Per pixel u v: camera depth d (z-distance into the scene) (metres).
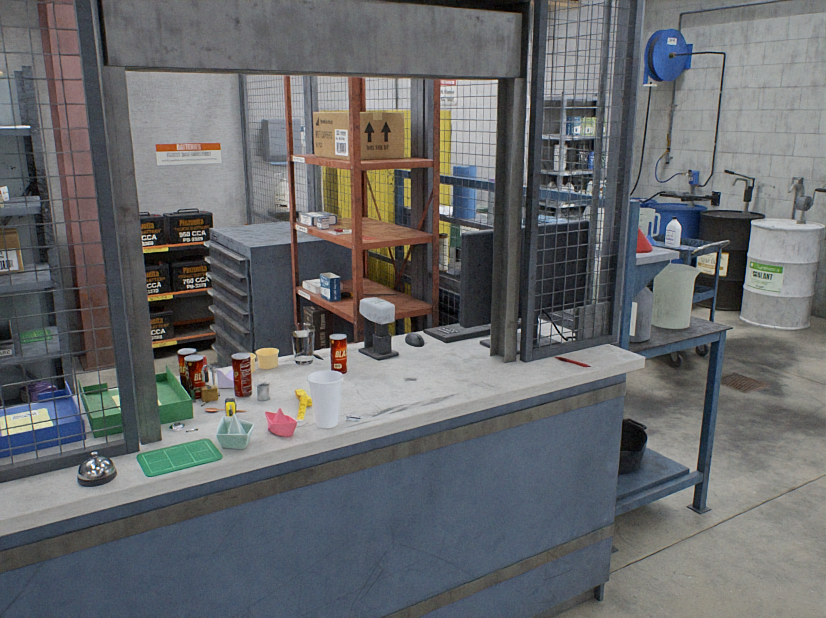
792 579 2.897
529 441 2.334
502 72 2.126
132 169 1.638
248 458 1.735
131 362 1.750
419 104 3.504
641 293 2.929
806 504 3.448
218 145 5.717
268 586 1.931
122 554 1.696
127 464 1.697
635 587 2.848
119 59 1.585
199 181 5.705
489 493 2.291
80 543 1.632
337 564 2.036
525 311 2.339
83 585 1.663
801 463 3.848
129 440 1.740
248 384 2.084
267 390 2.063
